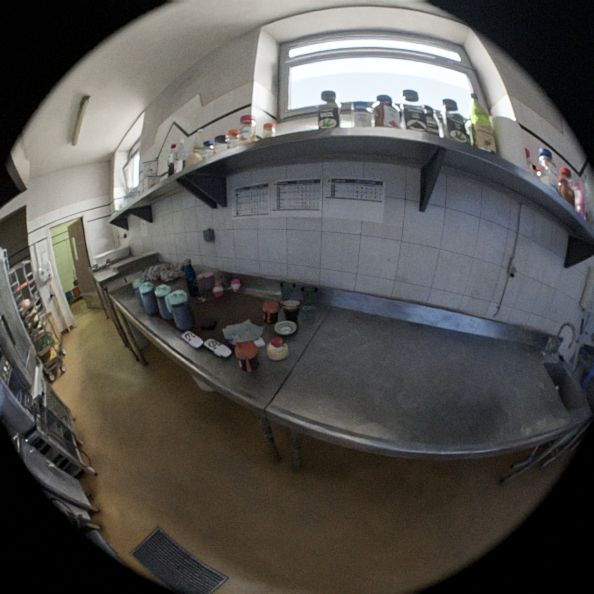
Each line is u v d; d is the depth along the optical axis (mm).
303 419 426
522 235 410
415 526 306
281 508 590
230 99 715
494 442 203
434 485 539
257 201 978
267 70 633
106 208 2121
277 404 475
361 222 809
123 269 1313
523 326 525
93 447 488
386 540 282
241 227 1098
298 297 1081
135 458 637
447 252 674
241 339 705
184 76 653
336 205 819
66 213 1267
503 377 398
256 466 857
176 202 1267
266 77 667
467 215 557
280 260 1079
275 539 379
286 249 1034
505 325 575
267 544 339
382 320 868
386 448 324
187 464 765
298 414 445
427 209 645
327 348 699
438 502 402
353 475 782
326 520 504
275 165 816
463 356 571
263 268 1153
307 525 478
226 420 1169
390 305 867
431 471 649
